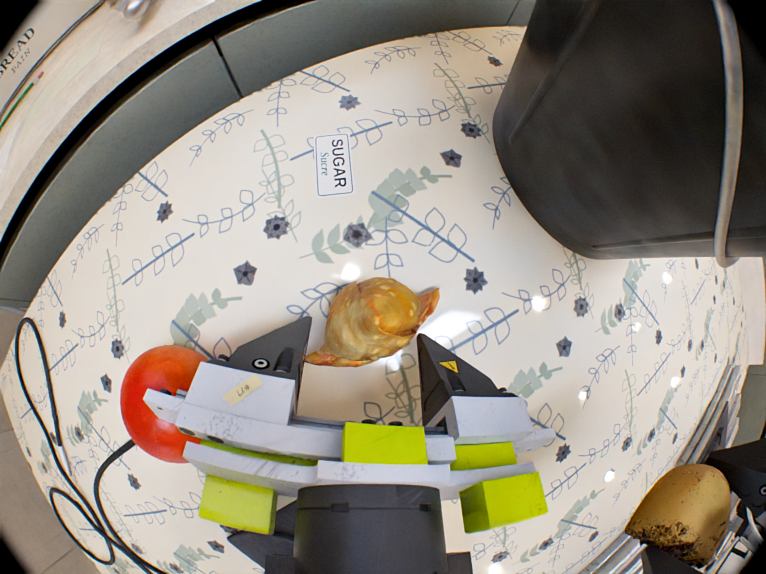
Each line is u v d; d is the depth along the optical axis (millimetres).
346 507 71
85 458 153
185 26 115
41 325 159
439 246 205
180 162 192
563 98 109
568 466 200
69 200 166
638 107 68
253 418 89
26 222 122
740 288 274
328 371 191
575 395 206
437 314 201
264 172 198
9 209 86
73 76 91
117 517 150
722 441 171
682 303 233
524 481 87
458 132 216
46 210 142
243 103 202
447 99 219
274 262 193
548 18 84
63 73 89
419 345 175
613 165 105
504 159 206
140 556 145
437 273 203
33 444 135
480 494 84
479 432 107
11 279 133
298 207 198
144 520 156
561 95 109
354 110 210
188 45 164
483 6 245
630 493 205
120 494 156
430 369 150
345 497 72
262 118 202
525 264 211
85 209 196
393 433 88
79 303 171
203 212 191
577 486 200
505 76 231
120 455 158
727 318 254
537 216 207
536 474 90
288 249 195
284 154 201
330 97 209
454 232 207
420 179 209
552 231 207
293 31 194
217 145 197
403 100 215
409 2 211
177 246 187
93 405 164
